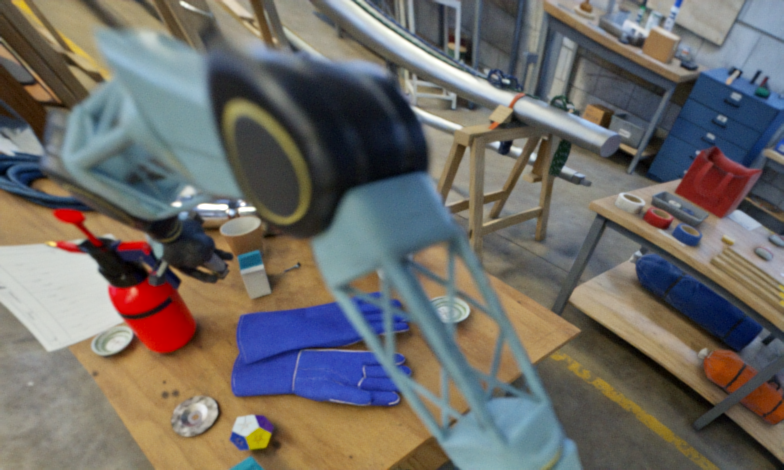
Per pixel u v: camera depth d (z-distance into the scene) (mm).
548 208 2137
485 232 1965
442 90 3751
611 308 1874
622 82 3112
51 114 365
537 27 3221
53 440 1308
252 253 768
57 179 373
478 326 880
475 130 1391
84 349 689
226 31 3293
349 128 187
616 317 1850
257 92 166
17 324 1504
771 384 1648
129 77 221
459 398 789
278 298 830
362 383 742
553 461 397
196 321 768
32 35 1644
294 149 183
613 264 2387
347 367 746
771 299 1178
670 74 2503
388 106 202
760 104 2455
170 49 228
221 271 639
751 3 2522
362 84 192
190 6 2885
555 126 1356
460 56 3401
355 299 838
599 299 1889
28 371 1413
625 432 1805
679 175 3135
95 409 1401
